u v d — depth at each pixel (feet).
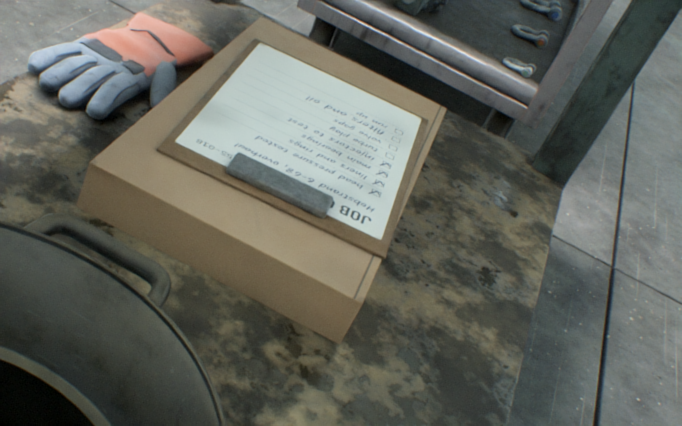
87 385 2.147
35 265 2.096
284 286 2.621
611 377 4.459
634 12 3.654
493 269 3.284
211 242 2.630
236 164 2.814
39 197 2.699
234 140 2.991
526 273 3.343
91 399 2.147
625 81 3.776
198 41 3.710
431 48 5.458
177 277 2.636
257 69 3.461
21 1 5.345
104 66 3.270
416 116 3.633
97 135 3.062
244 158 2.858
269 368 2.475
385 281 2.988
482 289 3.155
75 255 2.086
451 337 2.875
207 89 3.226
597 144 6.760
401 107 3.653
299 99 3.388
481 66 5.399
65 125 3.041
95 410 2.138
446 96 6.466
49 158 2.867
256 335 2.560
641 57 3.716
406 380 2.636
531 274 3.350
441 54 5.452
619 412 4.259
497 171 3.925
